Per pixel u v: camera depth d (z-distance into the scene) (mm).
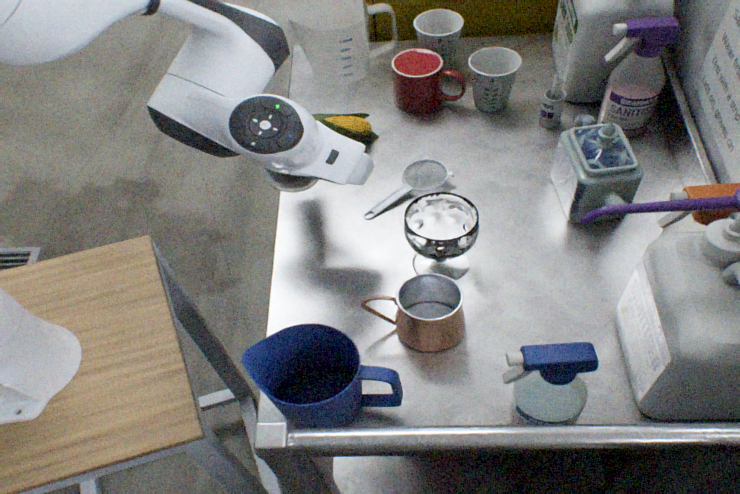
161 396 1002
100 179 2396
